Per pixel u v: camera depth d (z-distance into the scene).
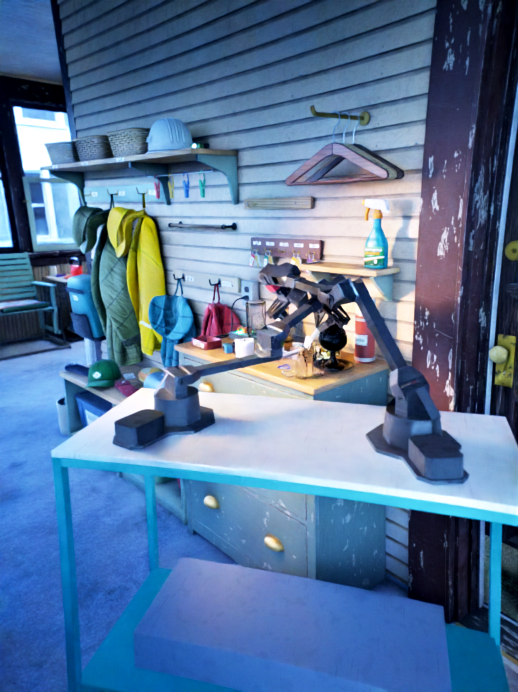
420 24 1.722
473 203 1.672
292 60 2.112
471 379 1.820
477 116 1.599
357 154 1.762
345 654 1.445
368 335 1.940
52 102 6.100
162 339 2.933
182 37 2.575
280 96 2.179
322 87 2.020
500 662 1.589
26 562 2.377
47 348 5.780
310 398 1.756
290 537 1.957
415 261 1.854
